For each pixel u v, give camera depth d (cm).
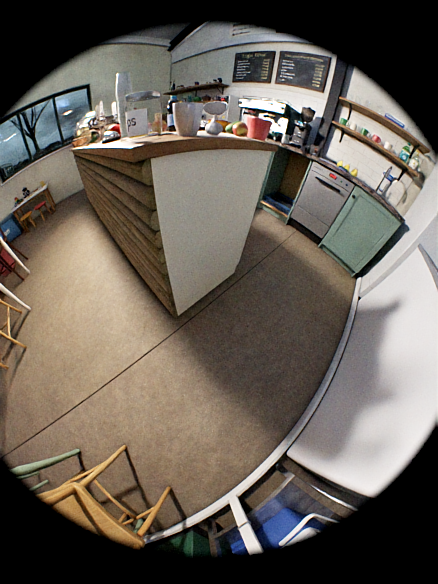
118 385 74.4
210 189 48.0
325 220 130.6
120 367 80.3
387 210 70.9
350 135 77.1
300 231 167.6
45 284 105.4
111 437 56.2
